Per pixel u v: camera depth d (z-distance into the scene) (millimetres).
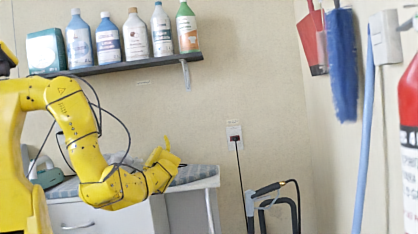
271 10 1791
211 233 1525
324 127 1535
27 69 1828
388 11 787
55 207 1482
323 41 1222
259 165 1839
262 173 1841
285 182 1525
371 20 846
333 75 1064
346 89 1014
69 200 1475
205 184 1462
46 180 1638
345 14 1005
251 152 1836
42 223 998
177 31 1687
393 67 850
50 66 1682
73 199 1475
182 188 1464
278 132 1828
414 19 527
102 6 1802
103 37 1676
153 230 1480
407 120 520
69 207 1480
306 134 1826
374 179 1050
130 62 1616
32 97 1014
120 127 1838
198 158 1842
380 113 960
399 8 776
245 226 1859
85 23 1690
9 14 1811
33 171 1577
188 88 1813
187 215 1840
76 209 1480
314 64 1398
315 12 1235
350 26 1031
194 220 1841
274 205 1850
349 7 1074
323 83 1469
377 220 1052
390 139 916
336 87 1044
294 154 1833
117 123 1837
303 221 1854
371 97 904
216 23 1800
